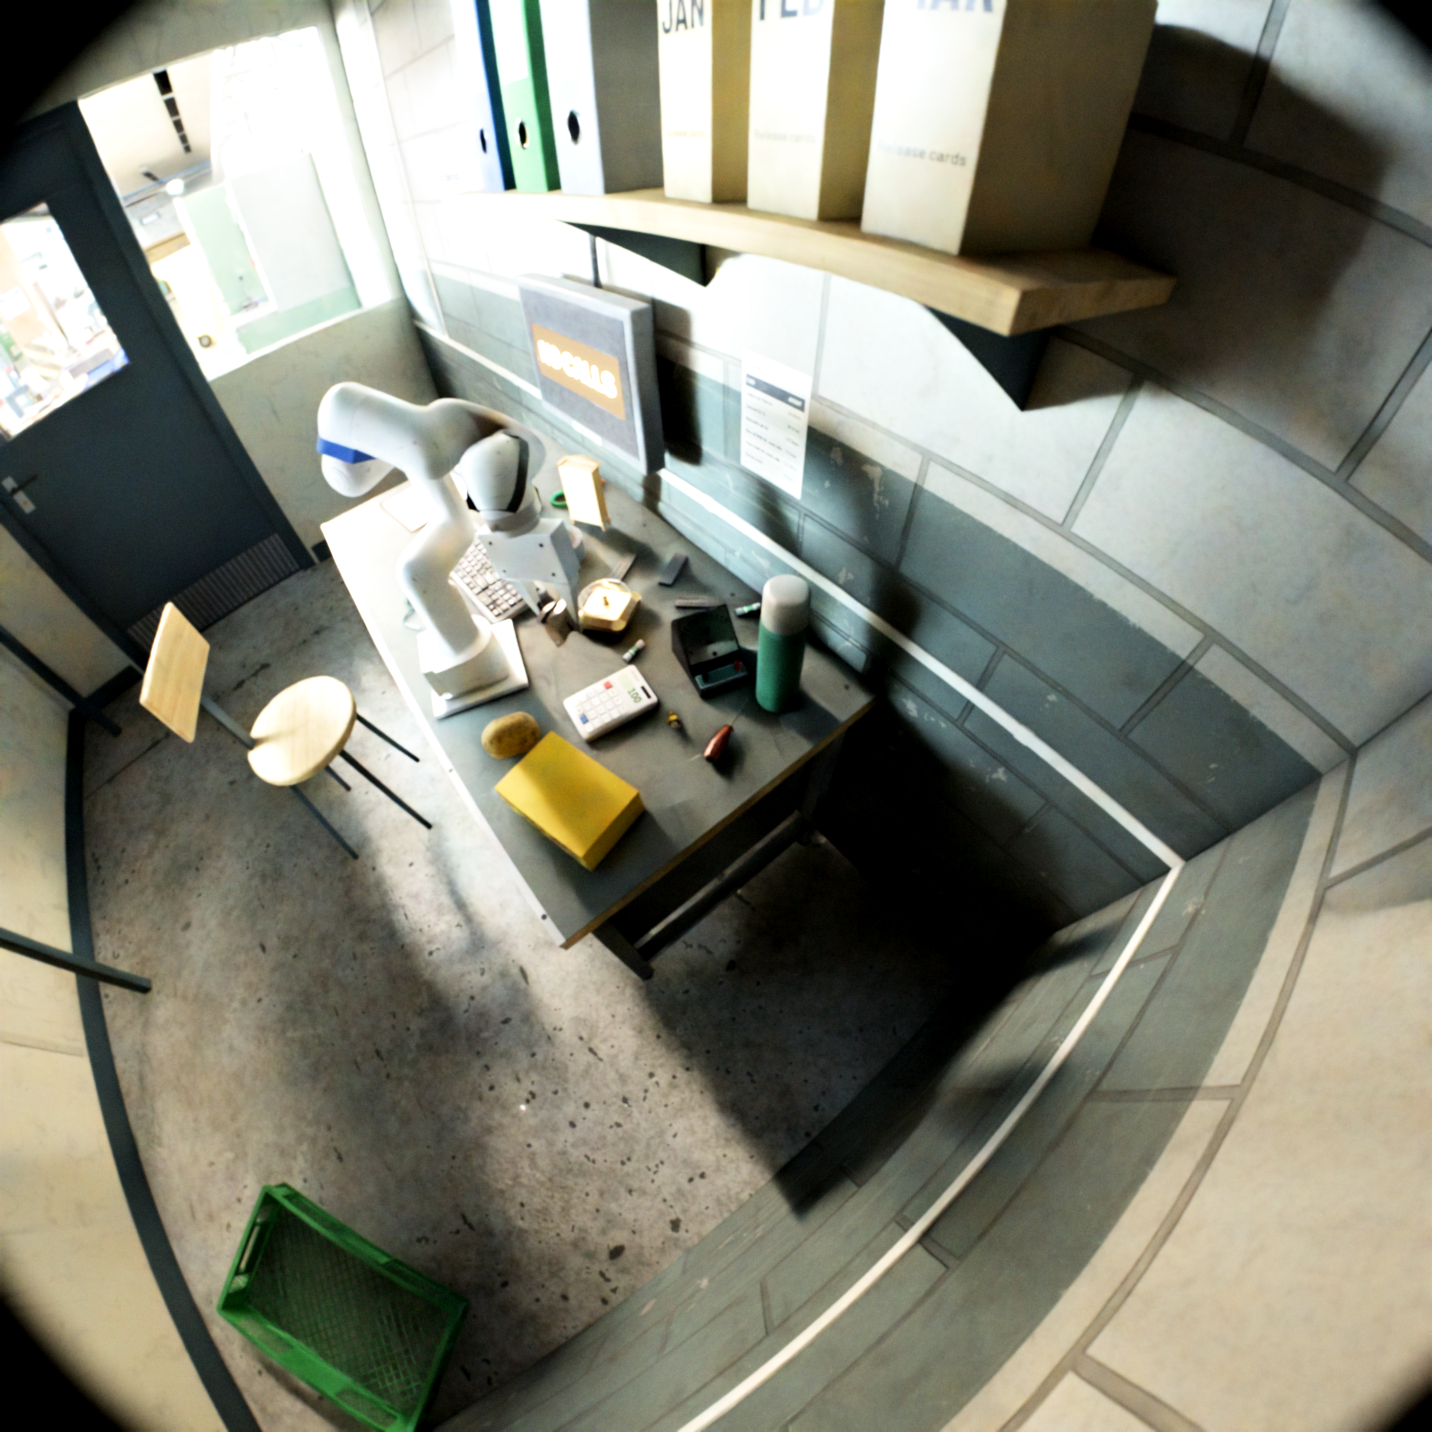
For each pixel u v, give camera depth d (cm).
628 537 125.3
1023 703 77.1
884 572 84.4
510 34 31.5
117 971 111.3
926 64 18.8
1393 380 25.5
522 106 37.4
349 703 127.6
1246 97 21.1
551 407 117.5
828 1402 28.2
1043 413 51.4
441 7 65.2
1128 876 77.5
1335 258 24.0
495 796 87.8
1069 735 73.3
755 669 103.9
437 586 81.2
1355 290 24.2
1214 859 58.8
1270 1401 9.4
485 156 46.4
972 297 24.0
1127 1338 17.6
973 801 99.1
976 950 130.0
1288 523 38.2
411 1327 84.8
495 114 41.0
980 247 26.3
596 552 122.2
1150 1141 30.7
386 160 125.8
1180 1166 26.0
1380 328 24.3
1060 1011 66.7
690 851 86.5
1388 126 15.6
